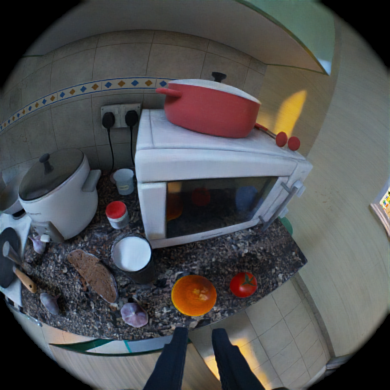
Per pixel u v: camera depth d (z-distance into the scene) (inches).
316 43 4.31
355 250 21.54
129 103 15.10
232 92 7.56
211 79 16.57
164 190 7.88
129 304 7.47
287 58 9.83
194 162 7.23
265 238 16.74
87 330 4.49
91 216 12.40
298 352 15.39
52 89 7.43
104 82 11.60
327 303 25.20
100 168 20.09
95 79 10.62
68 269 8.04
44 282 5.28
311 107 25.41
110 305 7.48
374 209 16.22
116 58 9.86
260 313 32.47
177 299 8.58
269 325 28.41
